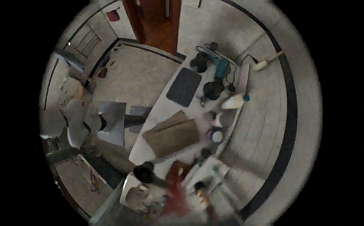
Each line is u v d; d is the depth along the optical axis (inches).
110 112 19.89
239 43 21.47
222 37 23.98
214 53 20.72
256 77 13.69
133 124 33.96
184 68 19.32
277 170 2.97
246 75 17.17
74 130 5.92
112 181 27.22
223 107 18.28
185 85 19.07
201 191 9.61
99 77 47.71
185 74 19.24
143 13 43.56
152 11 40.76
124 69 50.62
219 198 7.72
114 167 45.13
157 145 17.44
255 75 14.22
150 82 52.01
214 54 20.69
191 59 19.80
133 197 19.90
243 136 12.12
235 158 11.10
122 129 20.21
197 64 17.57
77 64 19.54
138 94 50.85
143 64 52.22
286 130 3.99
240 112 16.17
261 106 10.34
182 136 18.12
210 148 18.90
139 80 51.38
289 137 3.22
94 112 45.96
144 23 54.94
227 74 20.59
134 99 50.42
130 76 50.88
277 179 2.25
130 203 16.16
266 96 9.55
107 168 35.04
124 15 19.10
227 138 15.35
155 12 42.40
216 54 20.77
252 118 11.75
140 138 17.57
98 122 13.54
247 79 16.92
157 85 52.33
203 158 18.60
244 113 14.64
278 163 3.36
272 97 8.01
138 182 16.88
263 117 9.15
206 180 12.12
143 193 21.56
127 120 28.14
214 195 9.03
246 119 13.31
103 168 31.81
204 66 18.11
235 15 10.27
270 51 8.11
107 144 46.07
